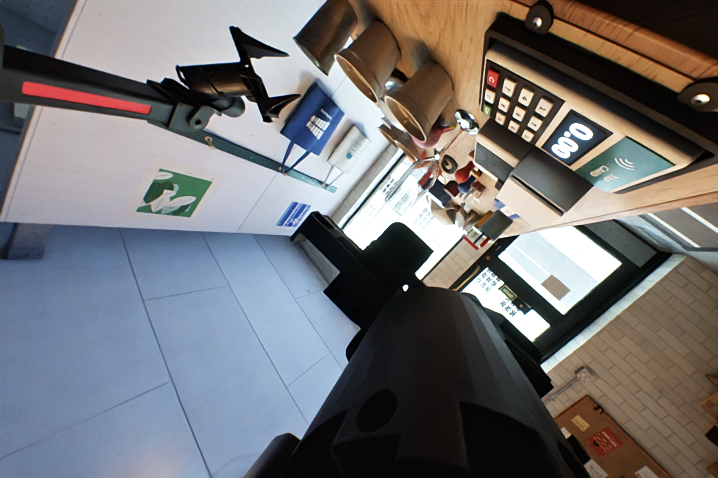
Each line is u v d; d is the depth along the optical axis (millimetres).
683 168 129
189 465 707
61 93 210
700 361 1208
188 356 941
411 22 231
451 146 484
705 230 1038
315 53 299
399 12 231
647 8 102
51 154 653
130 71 664
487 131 244
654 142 123
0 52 154
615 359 1352
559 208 214
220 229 1359
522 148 229
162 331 940
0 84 171
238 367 1052
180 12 654
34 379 605
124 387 735
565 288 1635
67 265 861
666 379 1256
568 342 1537
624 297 1435
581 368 1395
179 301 1085
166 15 638
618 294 1475
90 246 972
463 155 474
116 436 643
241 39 331
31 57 190
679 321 1258
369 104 1526
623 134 132
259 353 1177
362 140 1633
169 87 333
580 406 1384
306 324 1568
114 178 816
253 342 1200
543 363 1574
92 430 618
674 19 98
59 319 735
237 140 1065
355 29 347
